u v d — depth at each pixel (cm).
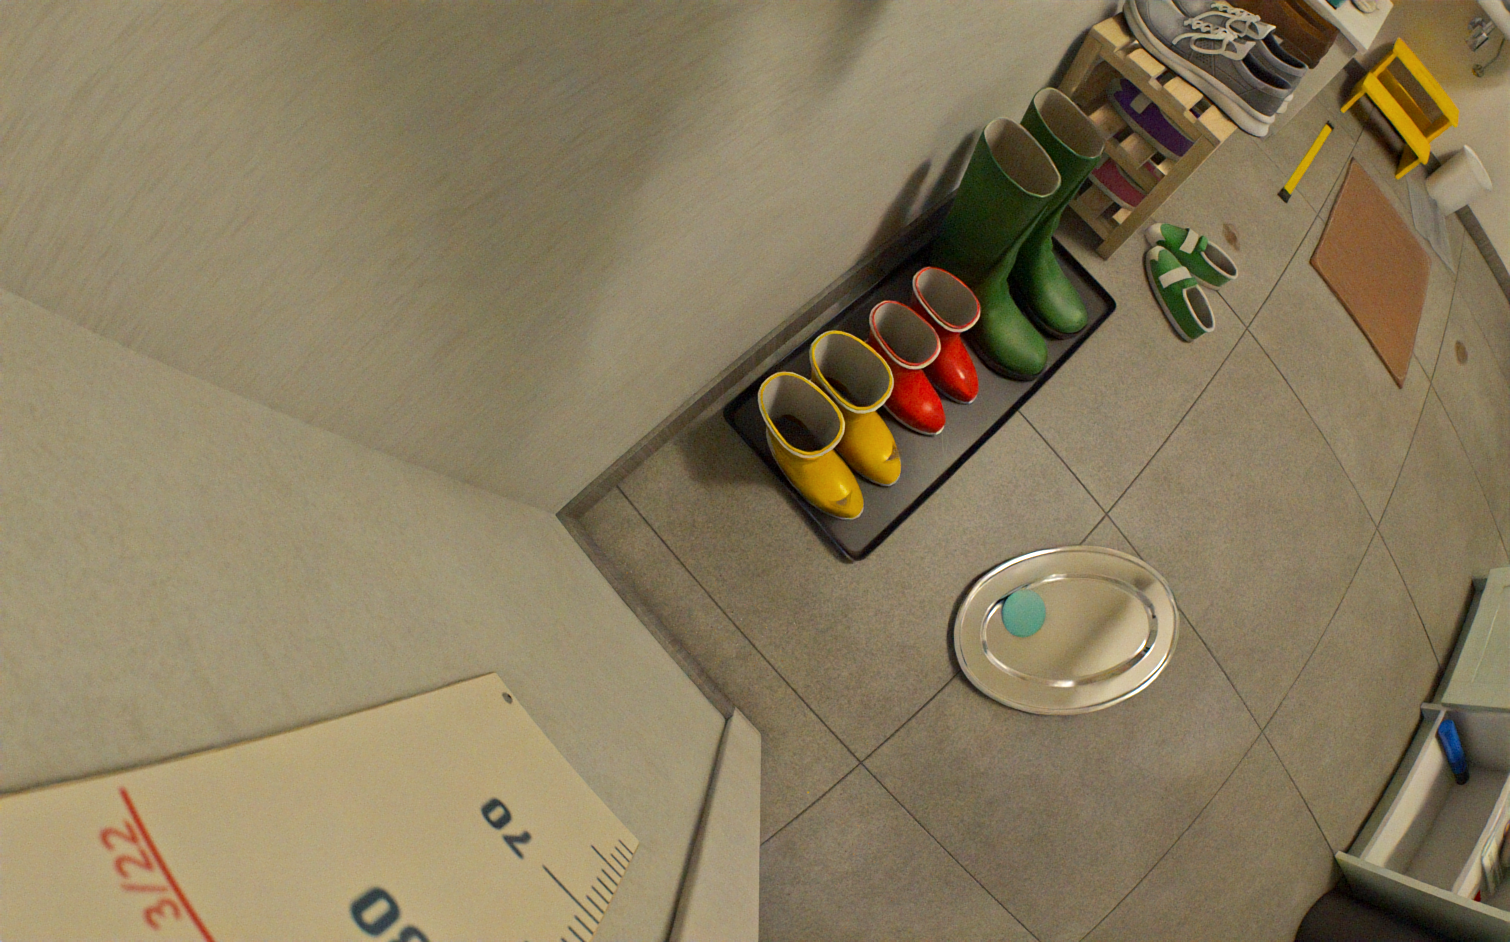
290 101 18.0
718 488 96.7
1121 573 93.2
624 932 24.9
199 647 15.2
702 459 97.4
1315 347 102.8
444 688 27.4
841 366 88.0
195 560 17.5
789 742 90.0
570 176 36.5
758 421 98.2
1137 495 96.8
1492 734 65.1
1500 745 62.8
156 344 20.4
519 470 67.8
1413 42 90.9
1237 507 96.5
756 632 92.9
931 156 78.2
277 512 25.3
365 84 20.4
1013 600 92.9
